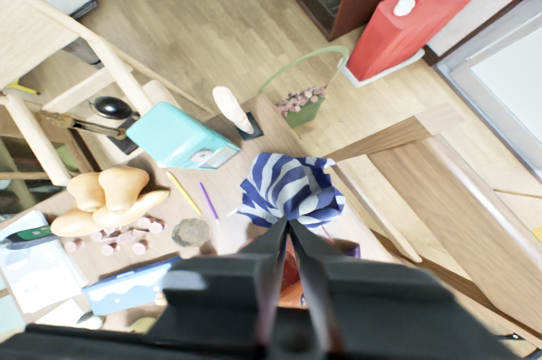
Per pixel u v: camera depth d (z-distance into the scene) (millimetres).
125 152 501
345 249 251
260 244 68
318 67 943
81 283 312
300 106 690
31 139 376
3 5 254
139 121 163
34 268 324
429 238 850
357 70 854
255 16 1001
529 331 167
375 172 892
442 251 771
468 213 142
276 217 246
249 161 275
